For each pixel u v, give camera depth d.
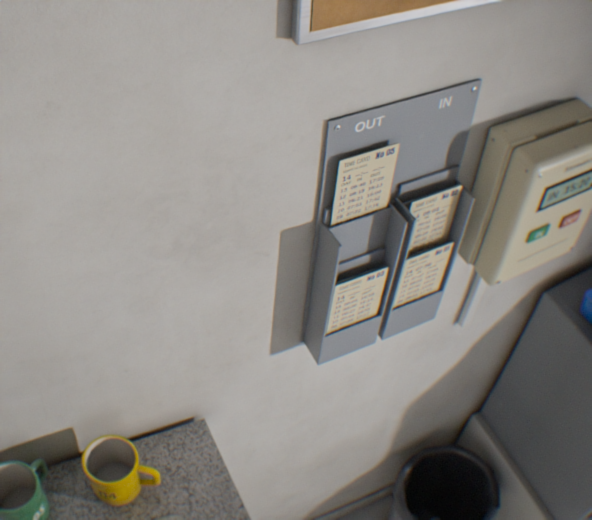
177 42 0.665
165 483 1.011
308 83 0.750
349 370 1.195
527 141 0.876
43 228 0.750
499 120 0.909
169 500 0.987
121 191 0.755
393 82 0.793
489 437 1.533
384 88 0.794
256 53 0.703
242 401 1.130
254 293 0.948
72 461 1.049
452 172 0.921
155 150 0.736
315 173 0.841
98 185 0.739
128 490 0.956
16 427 0.967
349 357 1.164
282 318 1.011
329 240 0.881
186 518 0.962
